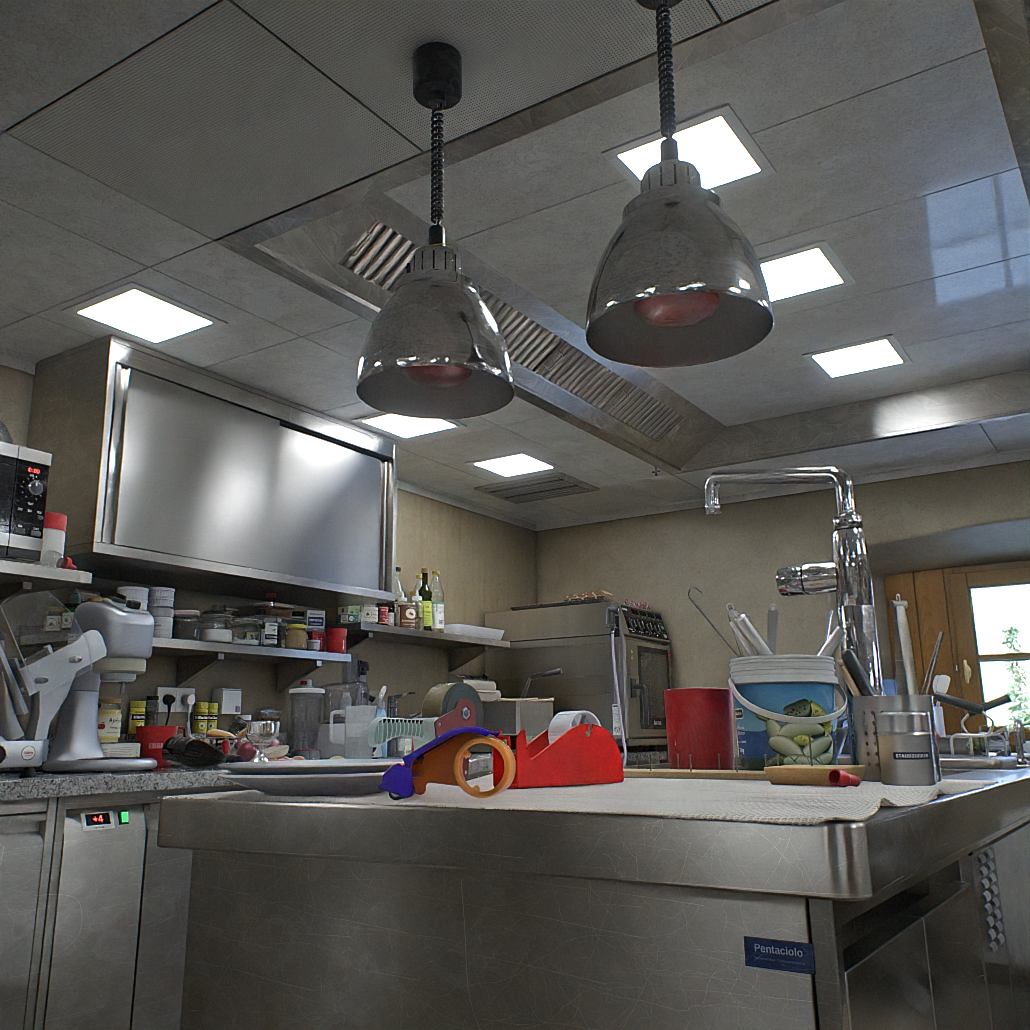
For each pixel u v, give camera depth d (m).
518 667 4.847
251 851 1.259
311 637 3.750
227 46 1.740
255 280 2.612
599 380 3.671
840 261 2.902
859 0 1.885
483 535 5.159
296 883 1.260
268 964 1.261
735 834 0.918
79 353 3.022
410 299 1.562
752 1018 0.919
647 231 1.319
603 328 1.482
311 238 2.507
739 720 1.829
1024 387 3.785
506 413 3.701
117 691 3.245
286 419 3.508
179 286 2.644
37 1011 2.185
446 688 1.674
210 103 1.892
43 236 2.383
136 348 3.010
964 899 1.385
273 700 3.798
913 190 2.537
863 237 2.769
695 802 1.122
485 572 5.128
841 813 0.956
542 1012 1.037
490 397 1.726
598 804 1.101
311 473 3.617
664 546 5.141
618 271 1.320
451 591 4.856
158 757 3.128
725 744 1.920
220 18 1.674
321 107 1.905
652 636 4.845
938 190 2.539
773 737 1.760
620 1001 0.992
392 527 3.921
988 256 2.894
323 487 3.660
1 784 2.140
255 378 3.317
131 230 2.356
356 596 3.734
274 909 1.273
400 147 2.033
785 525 4.798
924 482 4.475
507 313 3.132
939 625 4.617
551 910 1.053
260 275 2.584
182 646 3.158
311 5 1.645
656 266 1.285
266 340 3.003
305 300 2.732
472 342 1.532
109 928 2.348
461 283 1.612
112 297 2.692
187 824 1.335
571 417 3.743
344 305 2.756
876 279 3.025
